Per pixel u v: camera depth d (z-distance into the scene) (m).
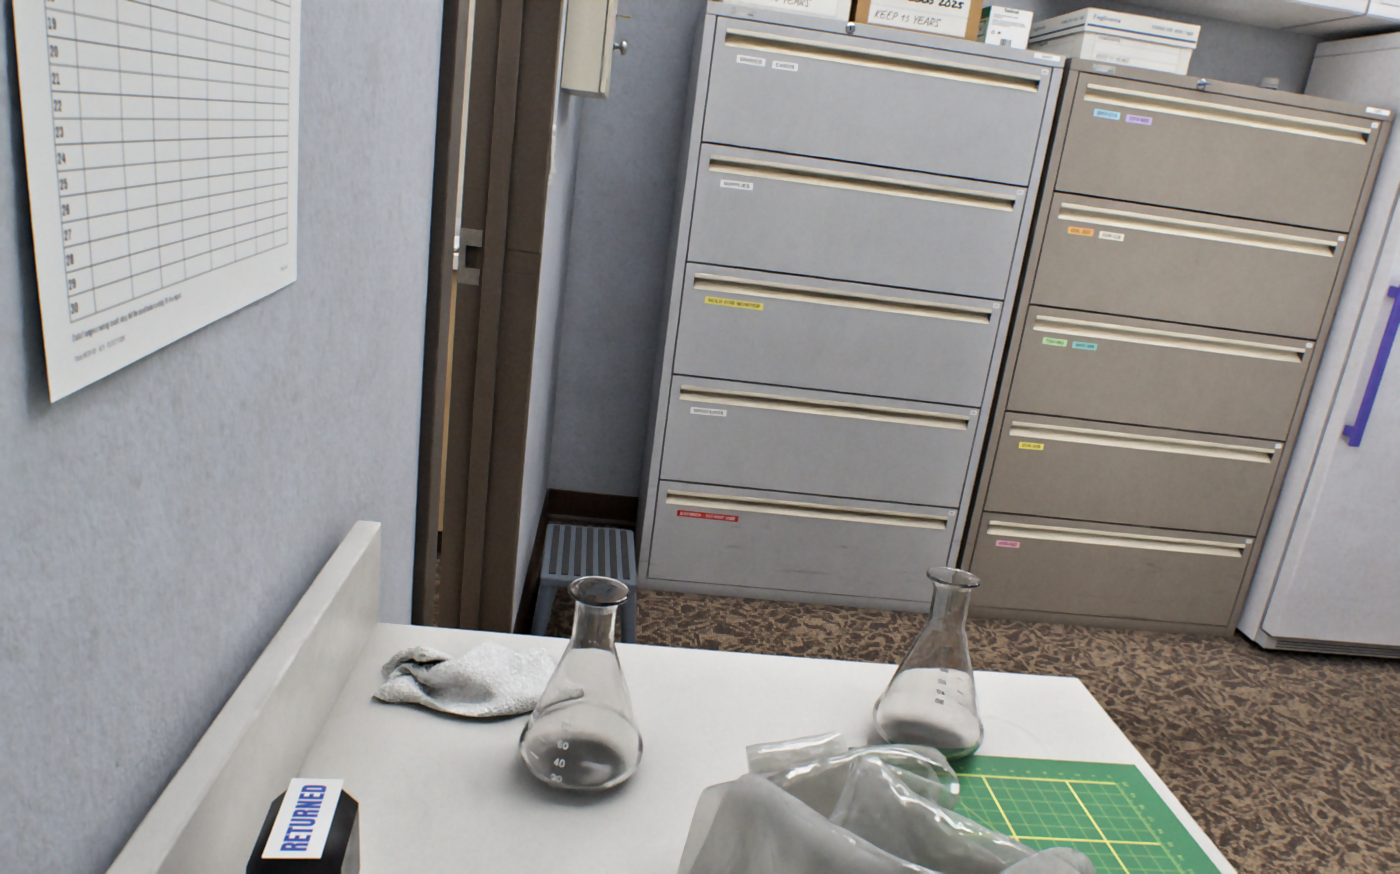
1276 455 2.744
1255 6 2.573
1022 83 2.421
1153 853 0.486
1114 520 2.767
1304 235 2.562
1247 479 2.760
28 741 0.273
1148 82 2.427
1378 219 2.521
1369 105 2.590
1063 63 2.391
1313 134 2.489
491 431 1.809
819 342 2.556
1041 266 2.537
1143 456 2.716
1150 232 2.531
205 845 0.350
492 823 0.451
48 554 0.274
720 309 2.512
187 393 0.357
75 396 0.281
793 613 2.703
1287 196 2.528
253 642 0.458
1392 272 2.467
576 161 2.795
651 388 3.049
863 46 2.349
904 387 2.608
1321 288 2.609
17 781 0.269
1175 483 2.747
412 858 0.423
